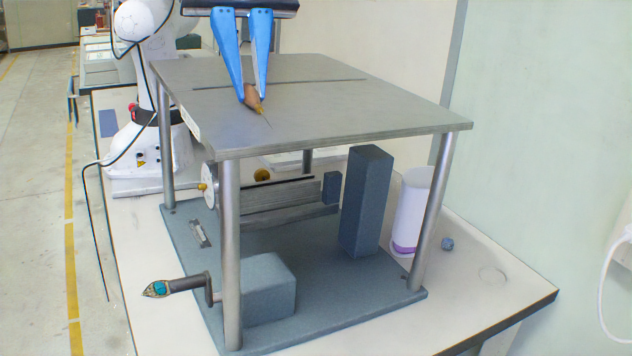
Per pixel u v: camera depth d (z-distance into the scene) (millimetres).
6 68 5280
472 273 751
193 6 505
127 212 832
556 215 718
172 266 702
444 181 583
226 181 424
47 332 1529
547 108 701
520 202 787
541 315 769
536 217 758
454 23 854
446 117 547
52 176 2657
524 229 787
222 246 464
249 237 770
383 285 683
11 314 1574
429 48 937
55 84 4602
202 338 572
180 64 693
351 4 1168
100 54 2151
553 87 682
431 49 932
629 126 571
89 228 2193
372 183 675
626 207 557
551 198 723
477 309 667
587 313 676
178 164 962
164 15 787
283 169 1051
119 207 845
